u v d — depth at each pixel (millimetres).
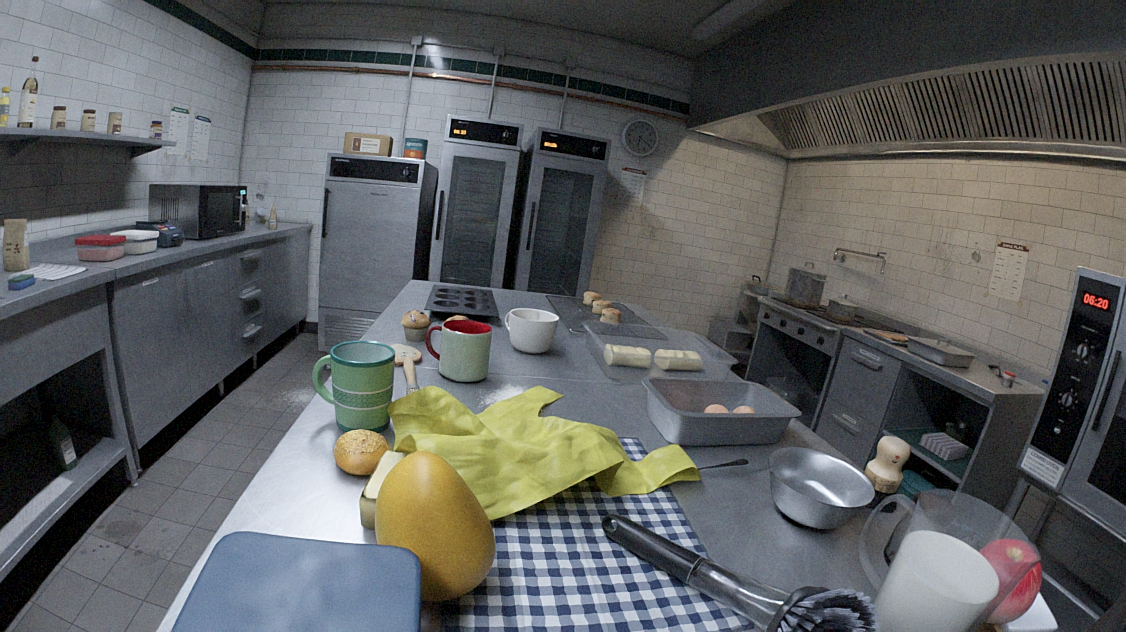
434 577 303
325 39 2864
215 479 1535
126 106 1555
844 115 2768
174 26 1723
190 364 1750
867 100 2495
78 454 1090
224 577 214
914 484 1729
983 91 1616
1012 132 1583
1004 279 1769
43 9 754
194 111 2209
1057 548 1210
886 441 550
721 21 2447
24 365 734
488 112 3248
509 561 402
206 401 2087
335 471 485
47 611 614
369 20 2891
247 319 2346
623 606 364
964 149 1950
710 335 3633
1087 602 850
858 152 2850
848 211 3036
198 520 1289
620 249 3741
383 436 584
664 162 3607
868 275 2821
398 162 2539
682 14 2603
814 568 425
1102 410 770
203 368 1873
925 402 1914
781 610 302
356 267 2656
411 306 1272
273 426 2042
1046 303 1507
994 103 1590
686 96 3485
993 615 252
